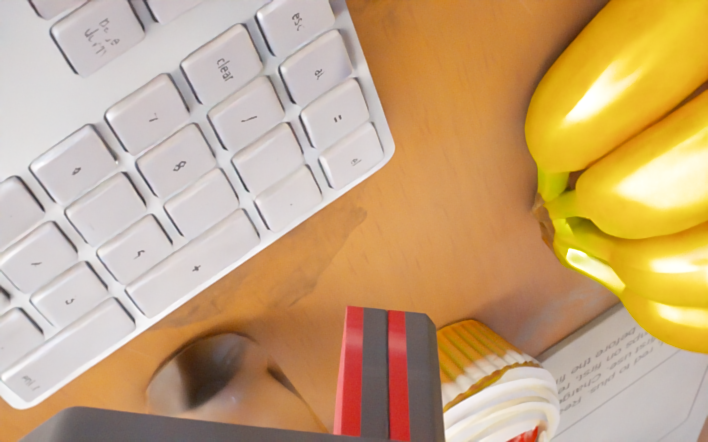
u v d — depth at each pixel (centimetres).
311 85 29.8
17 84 24.9
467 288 44.0
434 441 19.8
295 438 17.6
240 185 31.2
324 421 44.5
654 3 34.2
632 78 34.5
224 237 32.0
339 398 22.4
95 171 27.6
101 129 27.1
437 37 33.3
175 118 27.9
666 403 66.0
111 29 25.0
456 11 33.0
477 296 44.9
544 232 41.9
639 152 35.4
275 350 39.2
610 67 34.6
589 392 57.4
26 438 17.9
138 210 29.4
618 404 61.2
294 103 30.3
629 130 35.8
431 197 38.5
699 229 36.8
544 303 48.7
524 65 36.7
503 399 42.5
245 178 30.8
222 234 31.8
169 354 36.0
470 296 44.5
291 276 36.9
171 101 27.5
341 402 21.0
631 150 35.6
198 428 17.6
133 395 36.3
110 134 27.4
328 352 41.3
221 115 28.7
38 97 25.4
